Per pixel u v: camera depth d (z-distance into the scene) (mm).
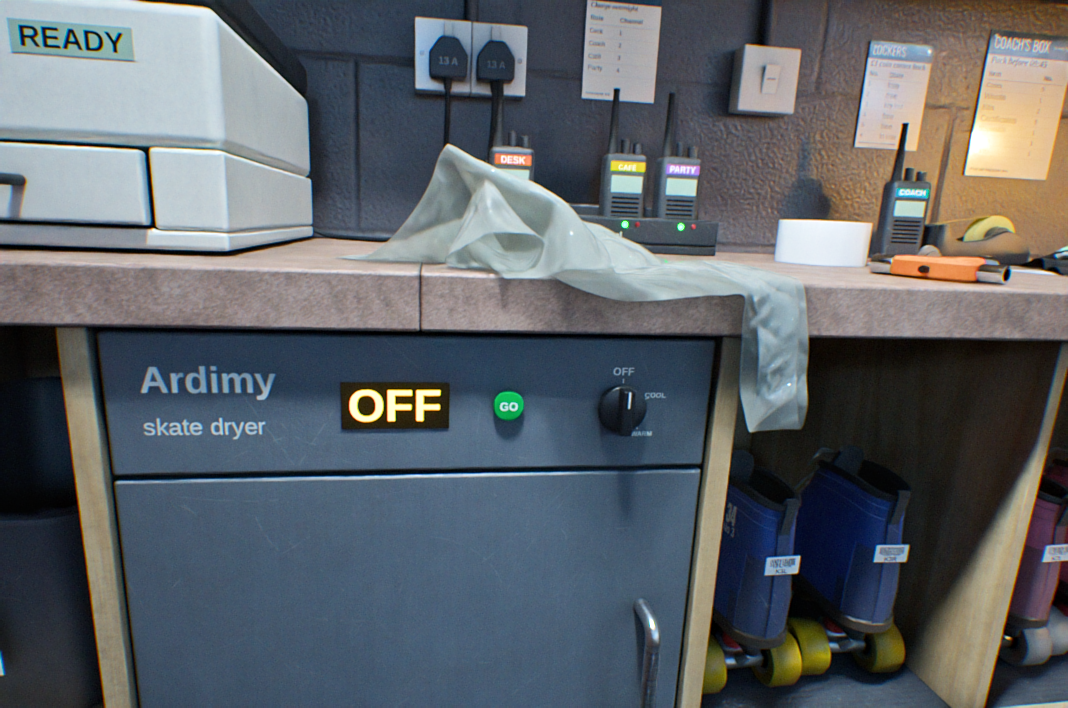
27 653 500
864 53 939
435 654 498
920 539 688
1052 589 643
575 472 481
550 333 439
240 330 430
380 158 871
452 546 479
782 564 583
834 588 657
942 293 476
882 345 747
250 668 477
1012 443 581
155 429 425
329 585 471
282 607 469
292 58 680
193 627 462
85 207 440
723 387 480
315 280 405
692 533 508
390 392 443
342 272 407
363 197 879
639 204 823
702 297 448
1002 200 1029
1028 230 1049
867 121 961
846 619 642
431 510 469
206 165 451
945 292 476
